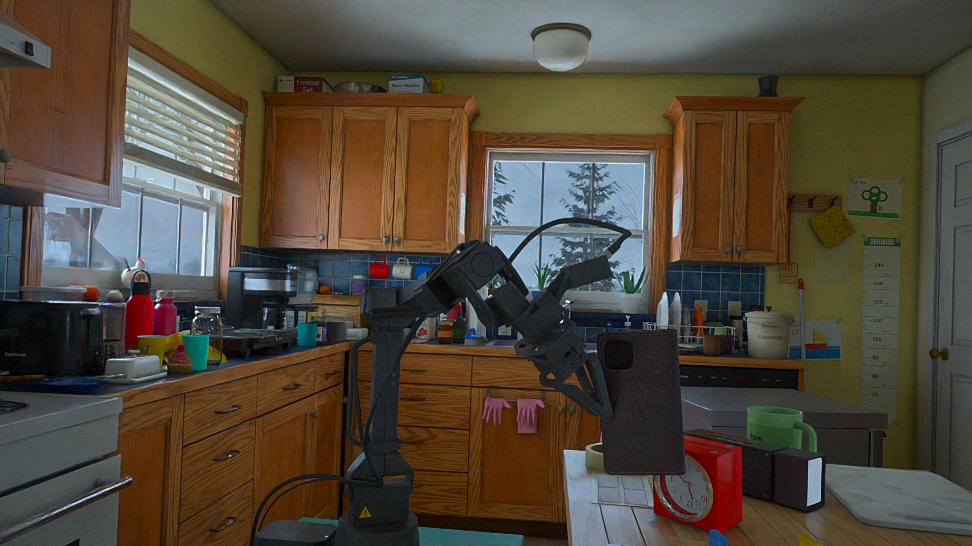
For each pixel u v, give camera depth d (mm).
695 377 3090
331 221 3545
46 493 1202
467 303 3584
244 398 2143
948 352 3296
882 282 3601
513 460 3161
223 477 2021
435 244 3493
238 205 3293
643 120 3733
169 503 1734
